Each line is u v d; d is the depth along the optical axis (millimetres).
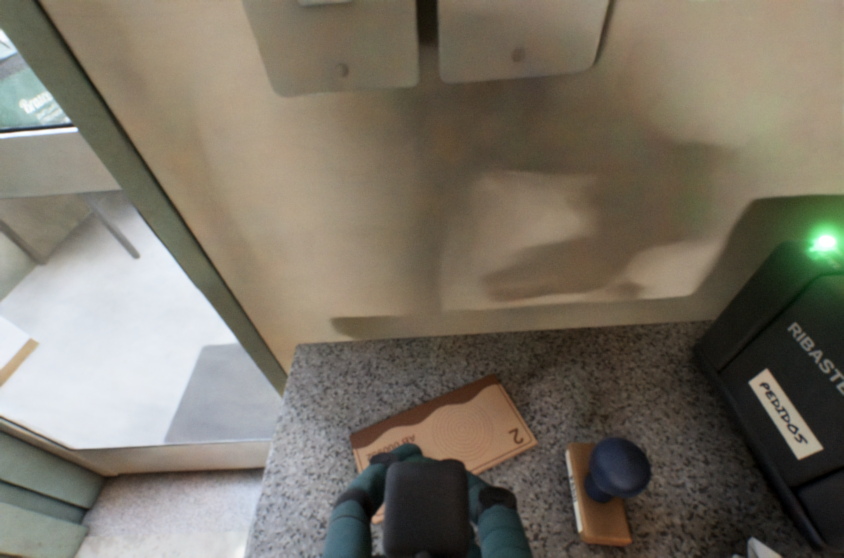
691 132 255
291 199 288
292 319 397
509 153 263
